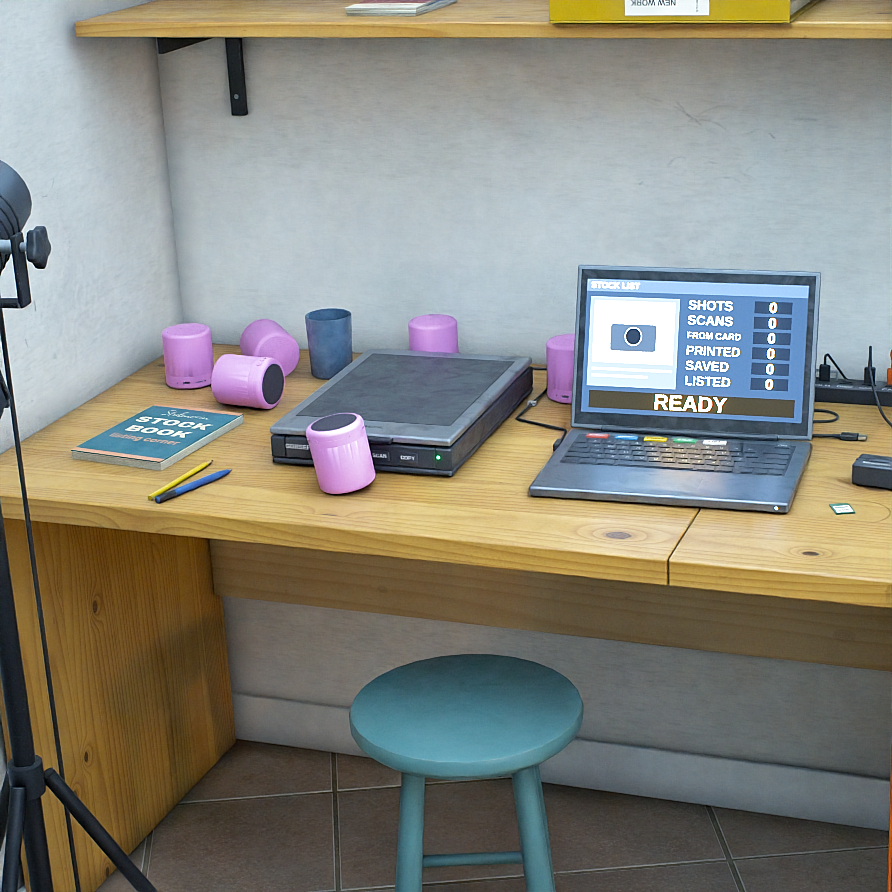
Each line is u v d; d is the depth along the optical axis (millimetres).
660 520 2344
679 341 2579
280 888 2957
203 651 3258
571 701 2508
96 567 2901
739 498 2357
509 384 2720
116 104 2921
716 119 2749
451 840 3064
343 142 2965
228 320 3144
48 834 2829
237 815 3169
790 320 2534
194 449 2662
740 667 3032
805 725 3026
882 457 2428
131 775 3053
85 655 2890
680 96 2756
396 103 2913
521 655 3165
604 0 2458
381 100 2919
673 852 3000
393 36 2591
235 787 3257
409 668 2622
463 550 2324
